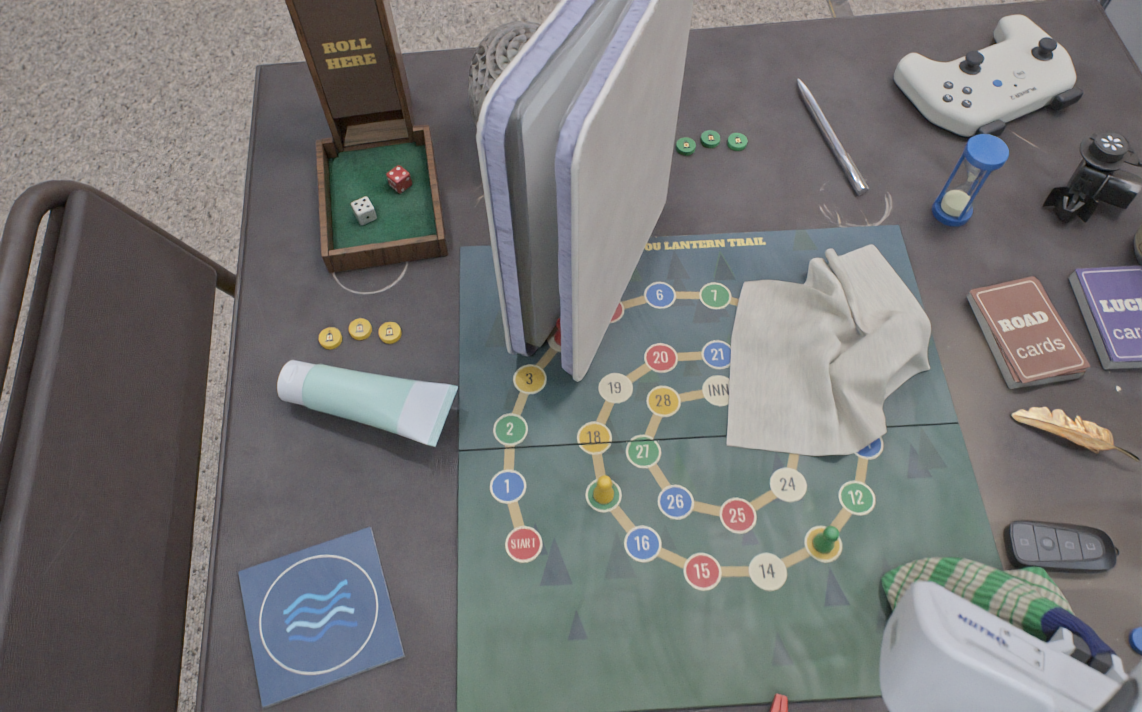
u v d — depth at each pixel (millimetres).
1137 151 782
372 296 713
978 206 753
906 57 808
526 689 560
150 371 706
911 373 668
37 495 583
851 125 800
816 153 784
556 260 613
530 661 569
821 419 642
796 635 575
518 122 461
